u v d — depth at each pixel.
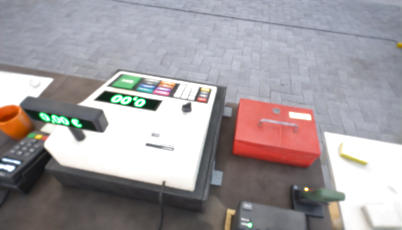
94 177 0.542
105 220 0.572
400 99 2.307
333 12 3.616
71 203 0.594
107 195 0.614
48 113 0.422
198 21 3.133
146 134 0.521
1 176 0.551
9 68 0.929
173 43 2.725
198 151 0.501
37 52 2.439
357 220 0.692
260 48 2.784
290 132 0.688
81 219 0.570
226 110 0.849
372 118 2.103
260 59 2.630
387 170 0.817
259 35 2.984
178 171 0.471
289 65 2.583
